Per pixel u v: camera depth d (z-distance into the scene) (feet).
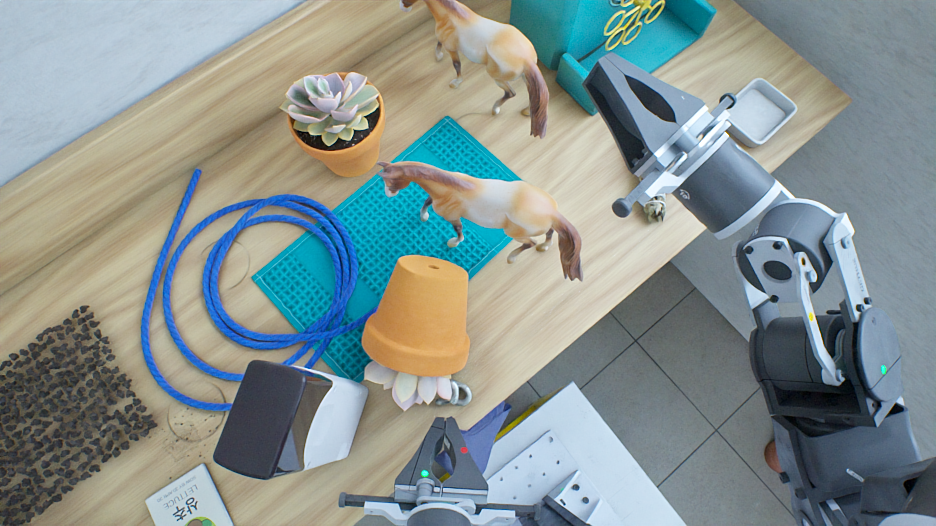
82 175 1.822
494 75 1.965
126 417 1.838
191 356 1.882
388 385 1.713
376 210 2.086
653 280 4.728
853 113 2.508
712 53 2.341
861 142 2.566
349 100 1.846
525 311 1.958
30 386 1.837
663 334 4.568
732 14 2.416
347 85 1.807
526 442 2.816
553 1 1.957
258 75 2.005
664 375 4.453
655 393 4.404
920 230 2.586
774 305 1.310
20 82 1.528
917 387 3.234
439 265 1.688
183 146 2.031
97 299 1.980
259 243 2.052
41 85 1.577
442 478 3.780
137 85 1.798
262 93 2.090
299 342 1.924
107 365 1.898
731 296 4.336
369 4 2.094
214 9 1.769
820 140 2.753
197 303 1.974
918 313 2.897
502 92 2.275
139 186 2.038
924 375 3.129
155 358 1.906
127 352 1.914
